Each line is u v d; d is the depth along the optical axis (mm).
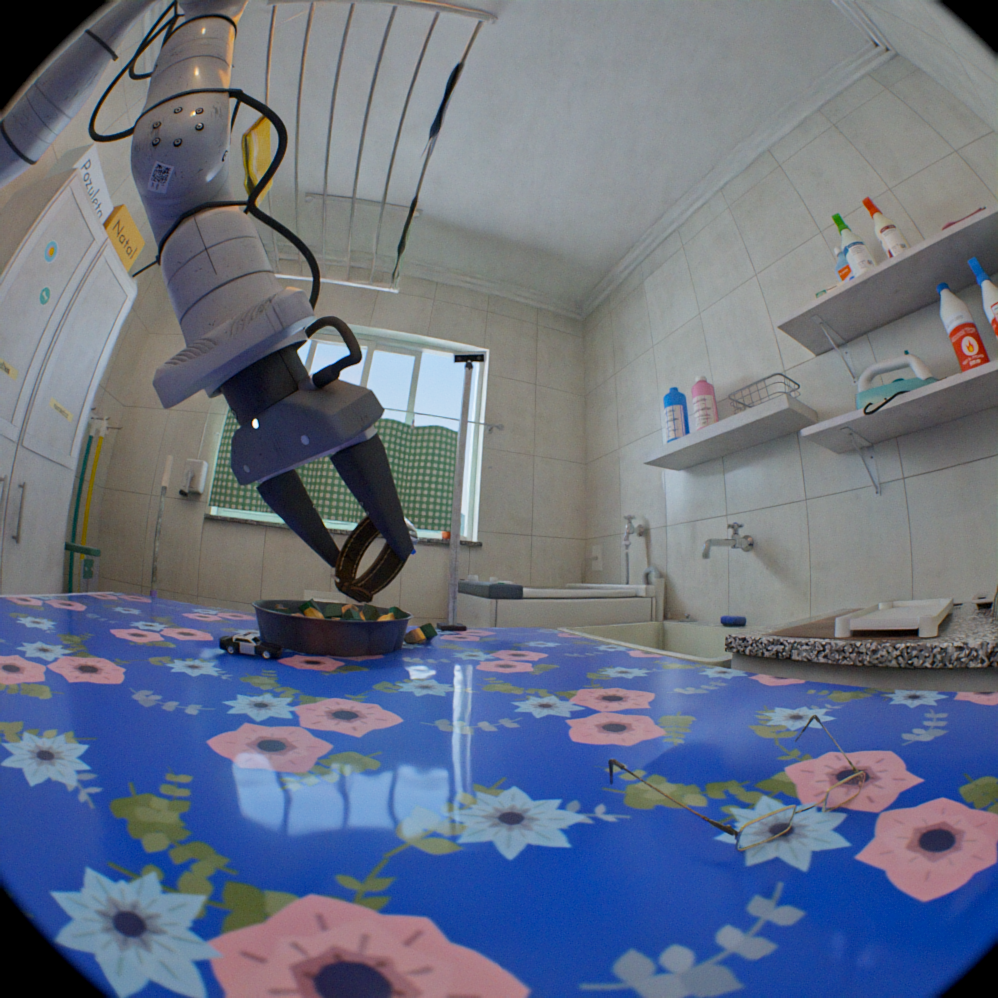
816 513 882
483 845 134
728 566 1158
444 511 1702
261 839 102
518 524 1876
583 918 85
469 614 1308
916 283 496
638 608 1314
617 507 1777
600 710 342
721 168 1110
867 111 466
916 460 613
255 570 1382
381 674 433
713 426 1061
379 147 1109
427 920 80
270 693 294
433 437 1681
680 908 83
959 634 259
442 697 369
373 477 222
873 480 706
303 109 836
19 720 64
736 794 162
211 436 1378
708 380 1306
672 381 1492
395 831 137
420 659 541
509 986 52
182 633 421
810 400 913
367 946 61
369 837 128
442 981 51
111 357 1002
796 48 446
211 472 1360
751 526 1091
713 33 521
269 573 1405
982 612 320
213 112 101
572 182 1333
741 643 539
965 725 127
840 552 799
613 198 1400
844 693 286
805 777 159
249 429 207
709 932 66
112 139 81
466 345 1942
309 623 477
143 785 97
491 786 194
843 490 808
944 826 58
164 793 101
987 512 430
